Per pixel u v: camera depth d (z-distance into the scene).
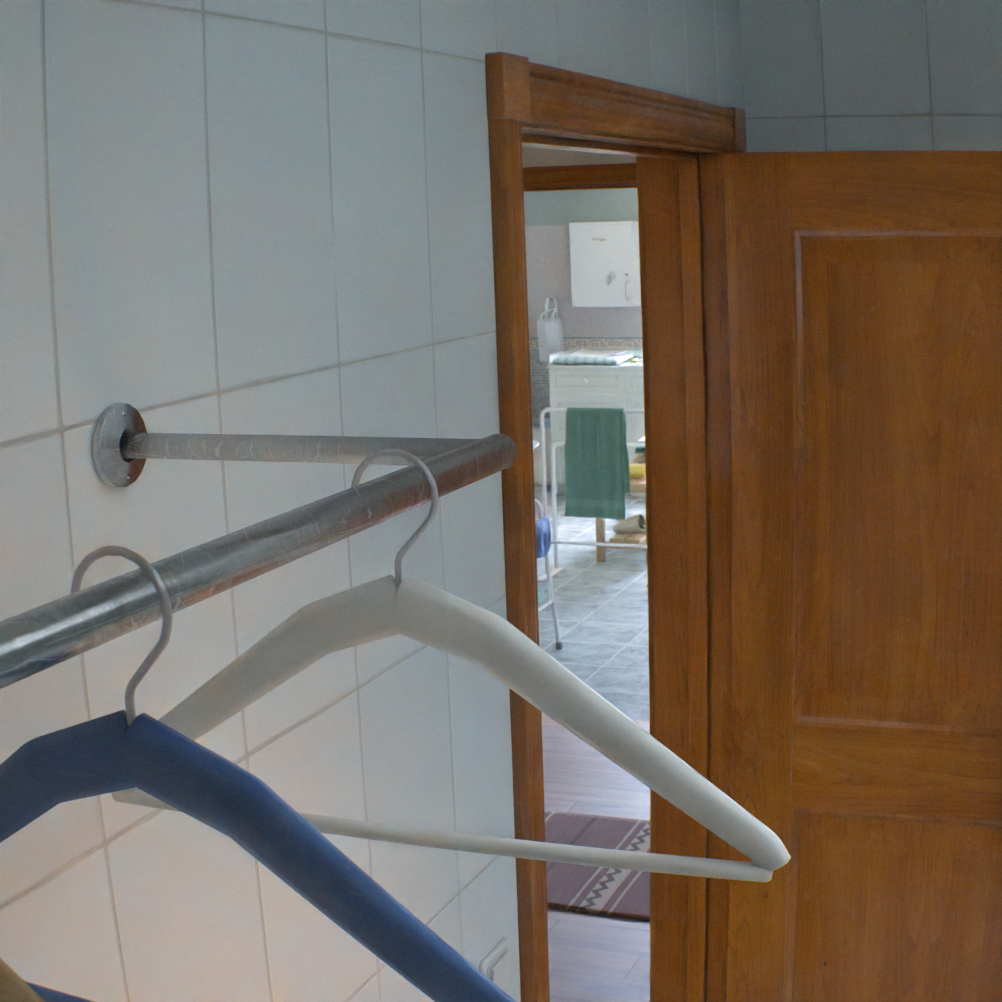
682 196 2.647
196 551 0.650
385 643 1.478
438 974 0.569
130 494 1.088
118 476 1.058
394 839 0.866
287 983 1.313
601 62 2.006
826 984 2.776
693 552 2.761
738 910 2.815
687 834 2.880
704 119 2.435
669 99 2.231
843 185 2.500
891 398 2.540
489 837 0.848
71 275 1.011
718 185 2.631
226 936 1.219
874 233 2.502
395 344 1.474
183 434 1.042
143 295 1.091
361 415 1.416
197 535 1.171
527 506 1.762
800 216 2.539
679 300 2.698
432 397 1.556
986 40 2.564
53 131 0.981
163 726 0.607
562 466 10.675
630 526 8.664
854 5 2.645
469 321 1.634
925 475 2.540
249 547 0.677
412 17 1.475
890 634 2.613
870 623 2.624
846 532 2.612
